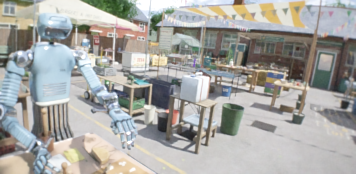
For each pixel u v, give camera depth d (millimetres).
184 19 15987
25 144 838
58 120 1233
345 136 3291
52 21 1015
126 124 794
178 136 2837
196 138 2377
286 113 4532
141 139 2636
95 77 1223
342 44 9013
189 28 14891
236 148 2639
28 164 837
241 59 11798
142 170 946
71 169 882
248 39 11559
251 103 5169
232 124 2986
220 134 3048
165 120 2870
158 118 2914
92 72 1239
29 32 7210
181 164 2159
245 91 6739
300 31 10103
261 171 2131
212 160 2296
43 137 951
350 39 8750
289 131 3402
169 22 16345
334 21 10055
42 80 1082
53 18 1029
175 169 2055
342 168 2192
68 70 1198
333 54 9375
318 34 9189
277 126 3613
